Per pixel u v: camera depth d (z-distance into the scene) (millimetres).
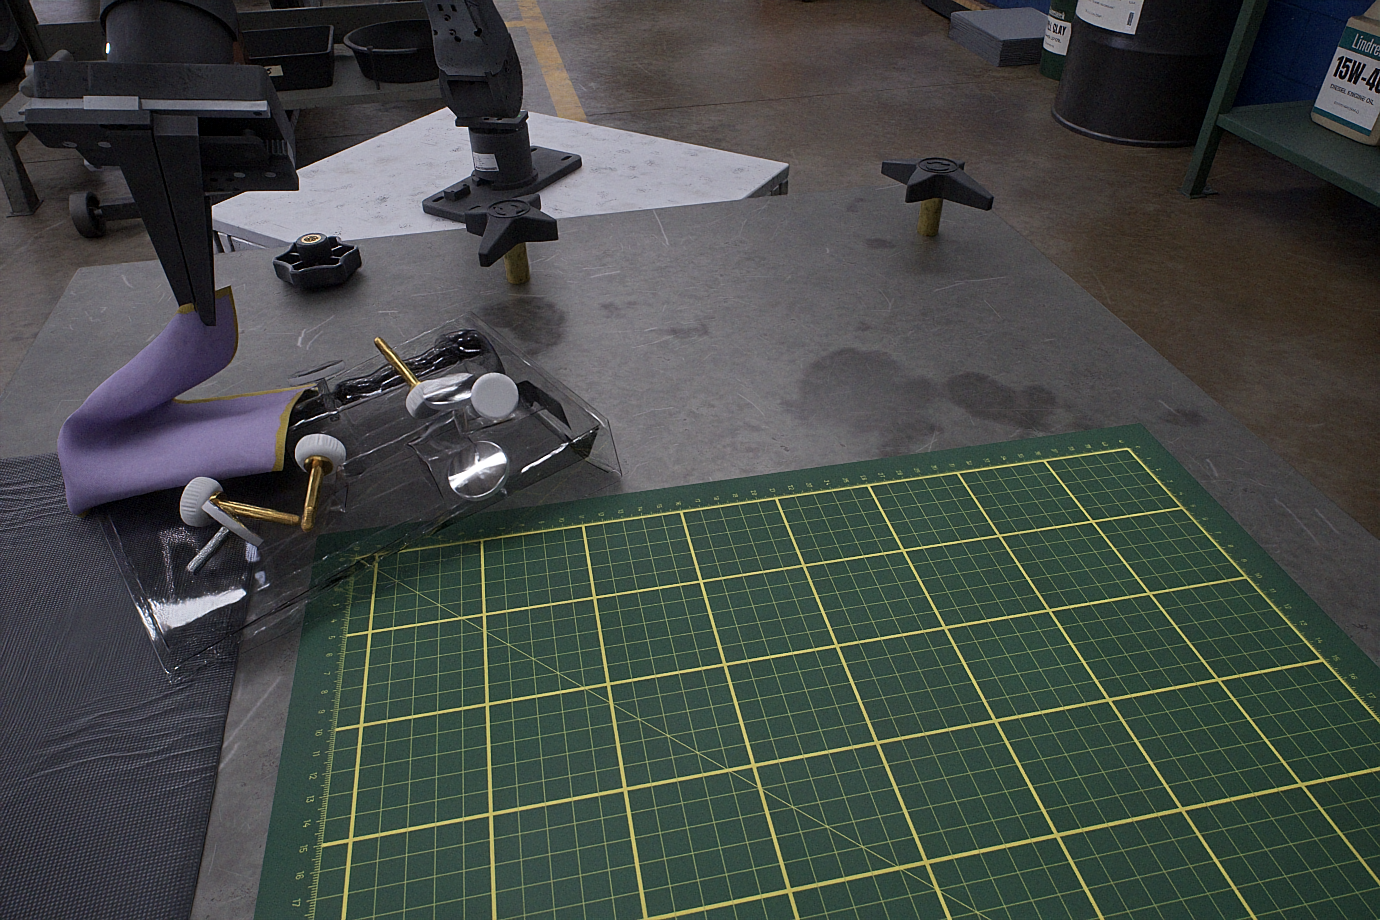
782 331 616
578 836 337
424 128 1148
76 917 316
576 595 429
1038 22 4049
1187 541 454
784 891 320
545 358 593
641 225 746
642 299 652
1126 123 3151
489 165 958
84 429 462
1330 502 479
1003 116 3424
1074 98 3256
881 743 366
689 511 474
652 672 394
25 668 400
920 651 402
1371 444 1879
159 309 646
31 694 390
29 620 422
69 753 367
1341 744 364
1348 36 2473
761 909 316
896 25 4435
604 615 419
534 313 637
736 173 1028
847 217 755
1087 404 549
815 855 330
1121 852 330
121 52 444
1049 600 425
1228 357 2136
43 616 424
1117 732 369
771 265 690
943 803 346
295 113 3150
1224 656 399
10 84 3815
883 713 377
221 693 389
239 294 662
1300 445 1879
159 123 434
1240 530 460
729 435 528
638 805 346
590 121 3415
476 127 945
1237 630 410
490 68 863
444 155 1076
